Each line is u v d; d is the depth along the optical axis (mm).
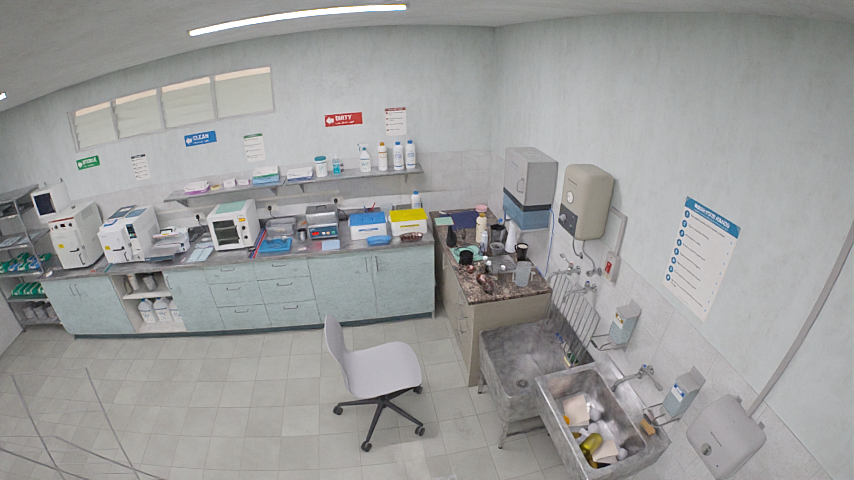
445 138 3444
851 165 578
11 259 2664
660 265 1471
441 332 3476
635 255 1648
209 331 3253
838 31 518
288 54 2782
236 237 3031
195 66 2606
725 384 1070
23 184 2468
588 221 1794
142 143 2766
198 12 1090
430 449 2354
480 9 1872
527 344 2688
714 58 995
